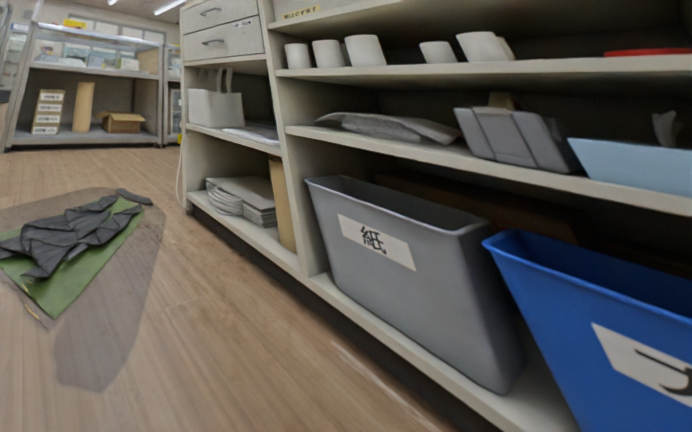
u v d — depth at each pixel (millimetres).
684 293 312
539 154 336
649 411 255
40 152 1533
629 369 265
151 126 2064
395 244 435
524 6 469
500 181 645
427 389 383
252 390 378
